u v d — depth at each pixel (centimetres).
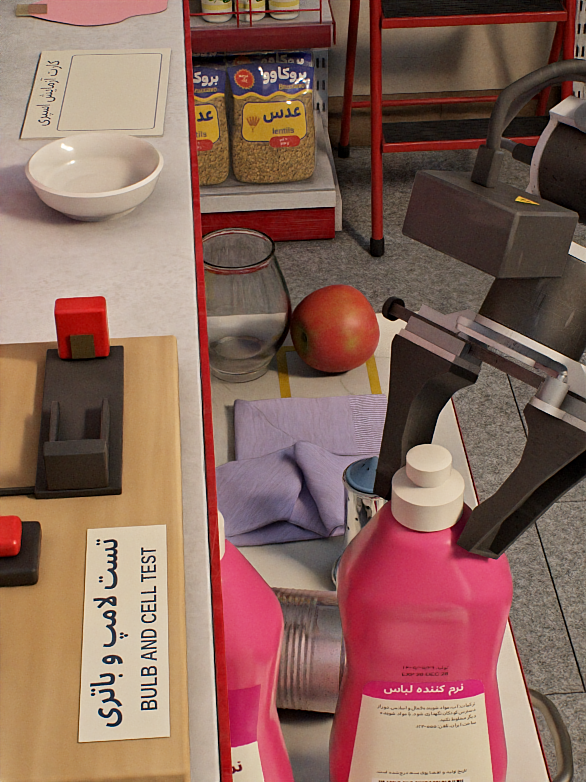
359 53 354.2
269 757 87.9
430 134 319.6
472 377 87.5
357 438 128.8
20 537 62.3
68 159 90.9
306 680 101.6
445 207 78.3
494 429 281.6
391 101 351.7
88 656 59.0
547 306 82.0
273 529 120.1
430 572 83.7
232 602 81.7
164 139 95.7
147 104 99.1
